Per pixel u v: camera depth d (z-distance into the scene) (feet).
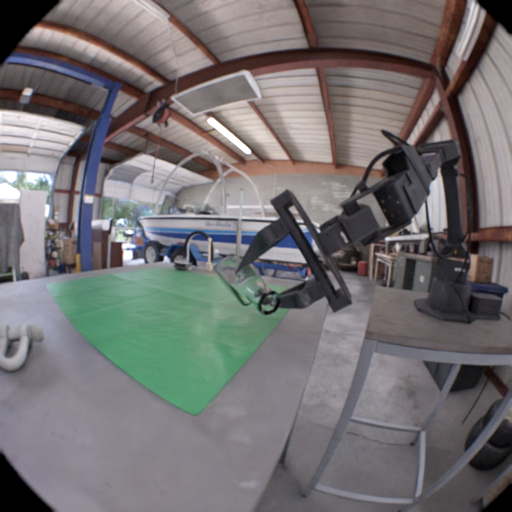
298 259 10.898
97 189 18.124
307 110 12.560
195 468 0.221
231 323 0.921
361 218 0.673
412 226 11.414
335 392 3.727
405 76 6.009
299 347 0.741
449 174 1.069
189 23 4.453
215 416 0.374
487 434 0.440
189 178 25.617
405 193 0.602
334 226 0.712
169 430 0.301
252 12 4.185
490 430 0.436
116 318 0.769
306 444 2.384
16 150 5.607
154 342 0.651
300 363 0.631
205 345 0.698
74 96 6.522
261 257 11.567
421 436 1.690
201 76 7.985
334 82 8.646
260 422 0.370
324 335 6.634
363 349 1.116
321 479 1.650
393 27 3.269
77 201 15.786
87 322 0.652
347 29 4.376
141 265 2.208
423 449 1.424
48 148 8.588
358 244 22.376
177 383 0.464
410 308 1.492
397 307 1.535
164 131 16.123
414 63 4.430
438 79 4.063
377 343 1.072
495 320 0.937
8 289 0.585
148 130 15.114
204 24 4.701
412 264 9.099
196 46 6.330
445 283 1.262
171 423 0.322
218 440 0.304
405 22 2.618
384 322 1.225
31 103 3.800
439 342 0.854
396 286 10.393
